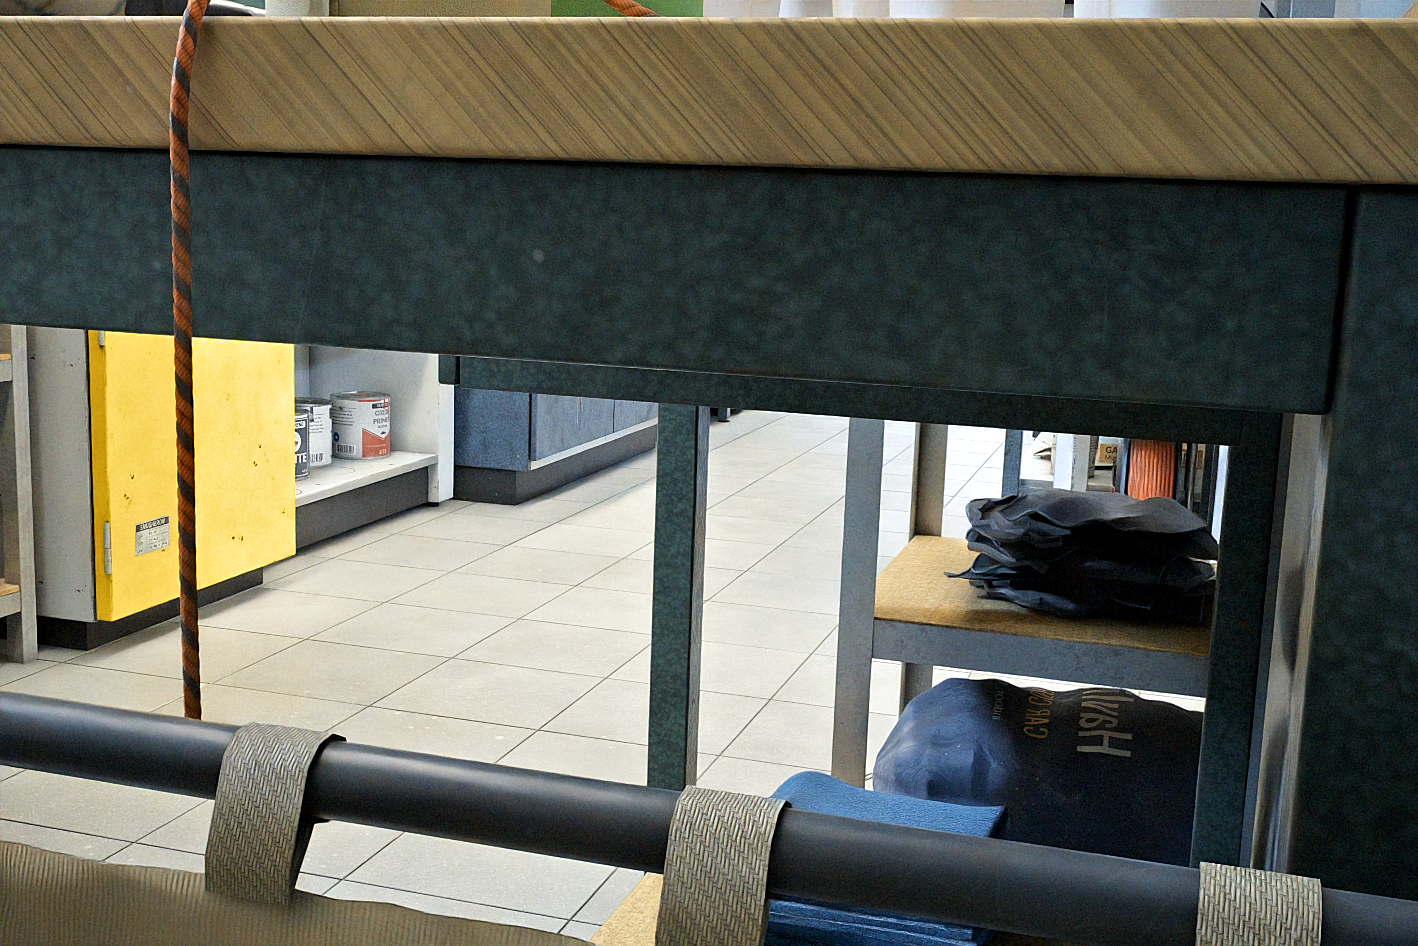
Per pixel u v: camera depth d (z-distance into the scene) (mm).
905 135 406
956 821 1340
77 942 371
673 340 462
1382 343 398
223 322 506
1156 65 385
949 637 1515
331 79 451
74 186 515
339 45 449
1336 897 299
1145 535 1564
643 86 424
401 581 3410
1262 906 298
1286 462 1398
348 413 4012
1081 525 1605
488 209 473
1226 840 1363
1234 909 298
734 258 453
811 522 4211
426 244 481
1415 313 395
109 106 474
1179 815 1557
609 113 428
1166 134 387
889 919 1211
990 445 5727
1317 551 415
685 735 1500
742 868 324
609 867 1989
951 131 402
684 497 1464
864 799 1382
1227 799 1358
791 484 4775
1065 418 925
